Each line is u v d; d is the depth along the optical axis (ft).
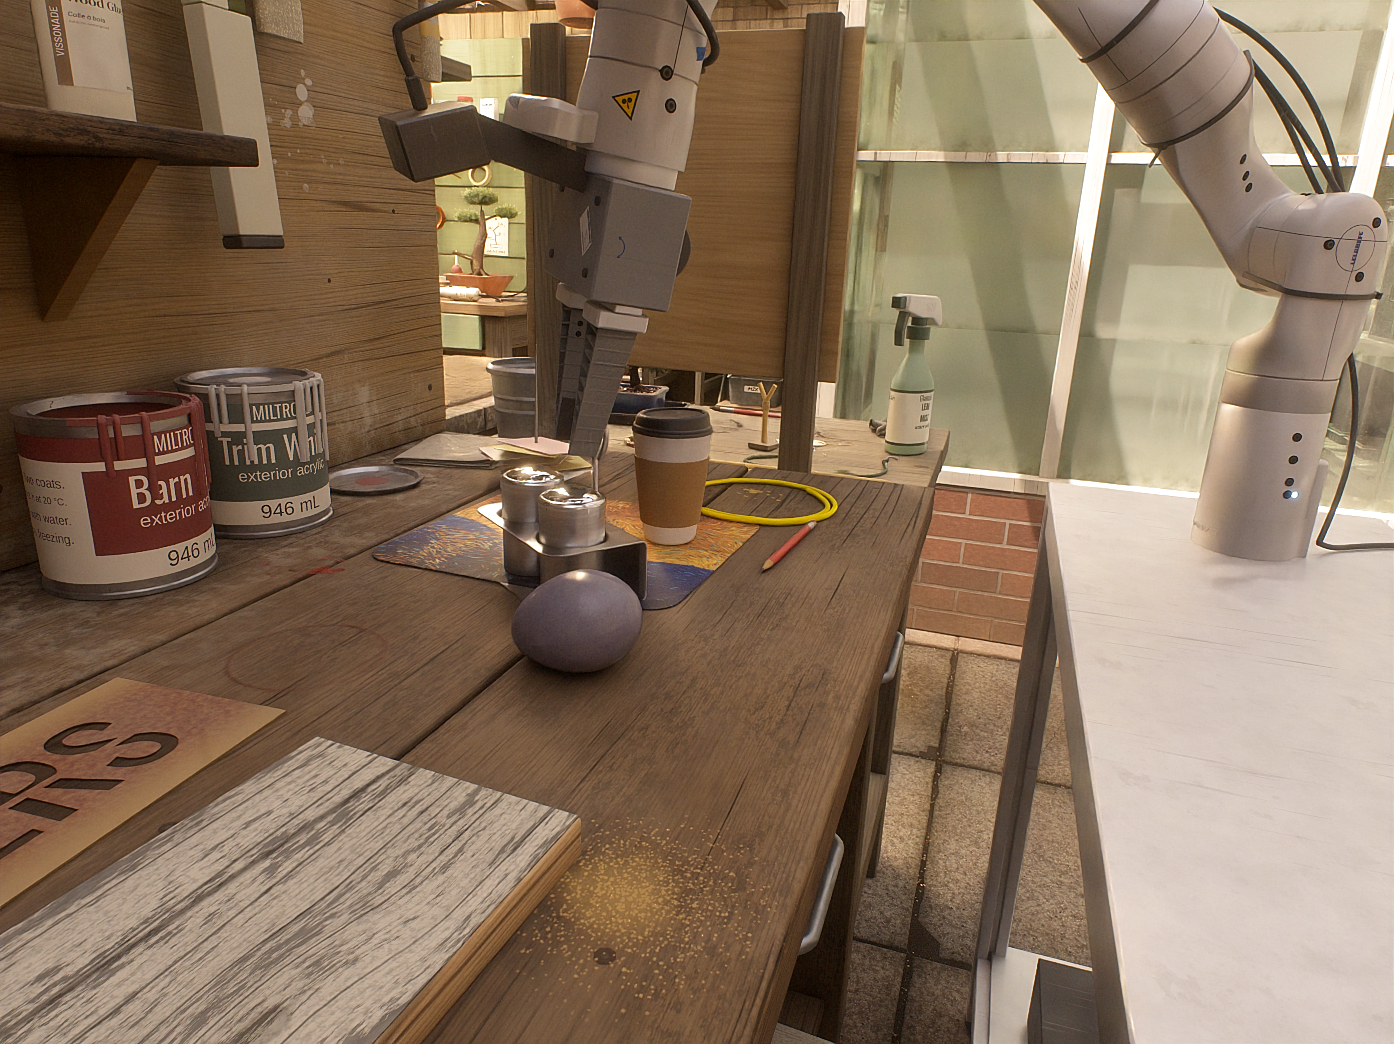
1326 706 1.900
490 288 11.073
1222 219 2.688
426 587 2.105
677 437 2.302
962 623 8.745
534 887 1.104
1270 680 2.007
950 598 8.716
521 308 10.375
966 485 8.358
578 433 2.038
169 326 2.425
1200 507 2.925
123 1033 0.854
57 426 1.845
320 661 1.730
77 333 2.187
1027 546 8.348
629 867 1.199
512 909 1.061
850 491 3.057
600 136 1.786
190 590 2.036
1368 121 6.796
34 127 1.613
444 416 3.695
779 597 2.126
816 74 3.078
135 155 1.854
